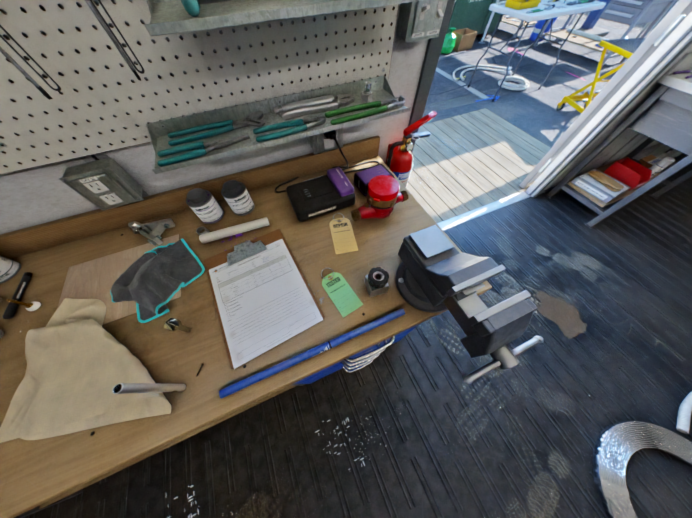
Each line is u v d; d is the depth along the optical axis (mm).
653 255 1621
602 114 1410
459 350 1298
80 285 567
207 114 527
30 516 970
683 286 1488
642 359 1257
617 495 953
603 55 2284
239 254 600
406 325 501
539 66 3508
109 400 431
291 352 474
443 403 1161
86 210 613
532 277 1542
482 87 3147
